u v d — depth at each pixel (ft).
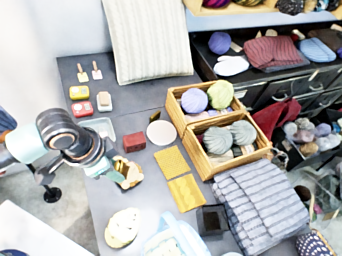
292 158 5.650
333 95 6.020
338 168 6.241
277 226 2.131
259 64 3.848
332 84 5.415
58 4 2.967
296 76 4.810
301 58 4.291
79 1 3.036
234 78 3.858
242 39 4.634
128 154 2.760
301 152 5.373
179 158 2.816
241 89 3.994
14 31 3.022
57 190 5.507
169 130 3.002
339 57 4.849
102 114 3.035
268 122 4.902
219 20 4.216
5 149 0.944
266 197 2.281
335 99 6.357
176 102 2.895
